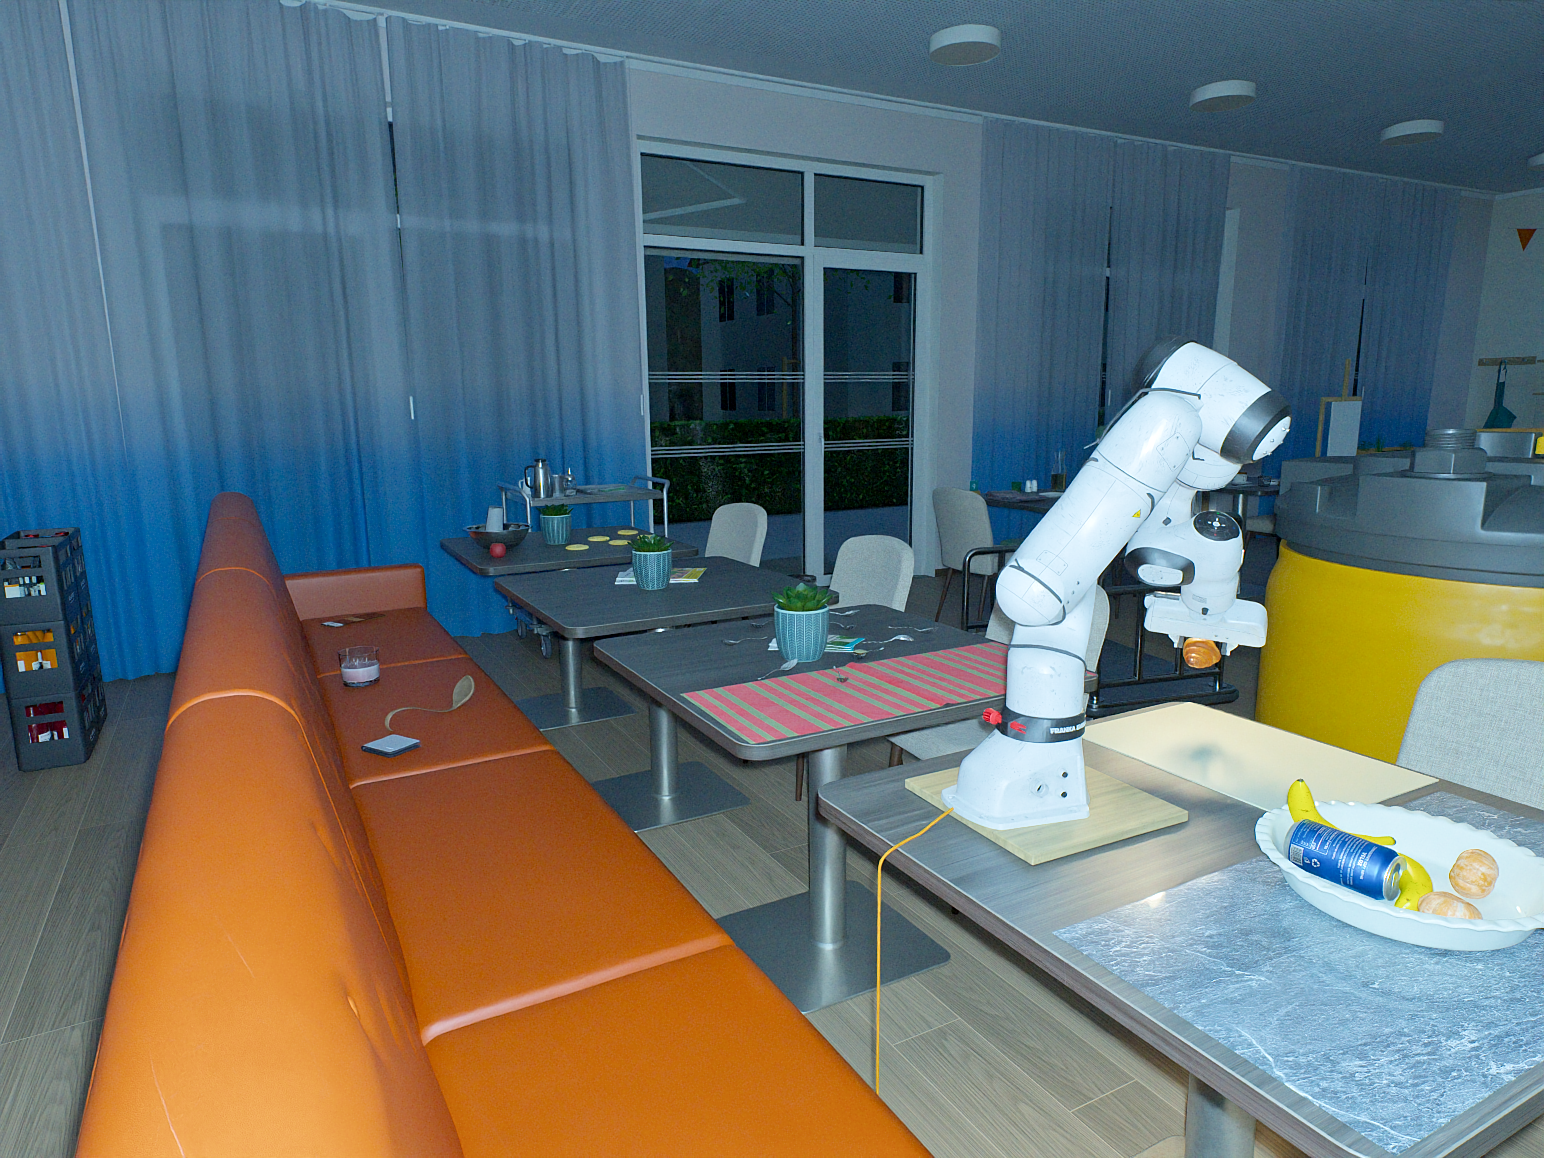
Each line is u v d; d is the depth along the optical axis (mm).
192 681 1315
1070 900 1191
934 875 1263
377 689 3110
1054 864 1281
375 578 4276
